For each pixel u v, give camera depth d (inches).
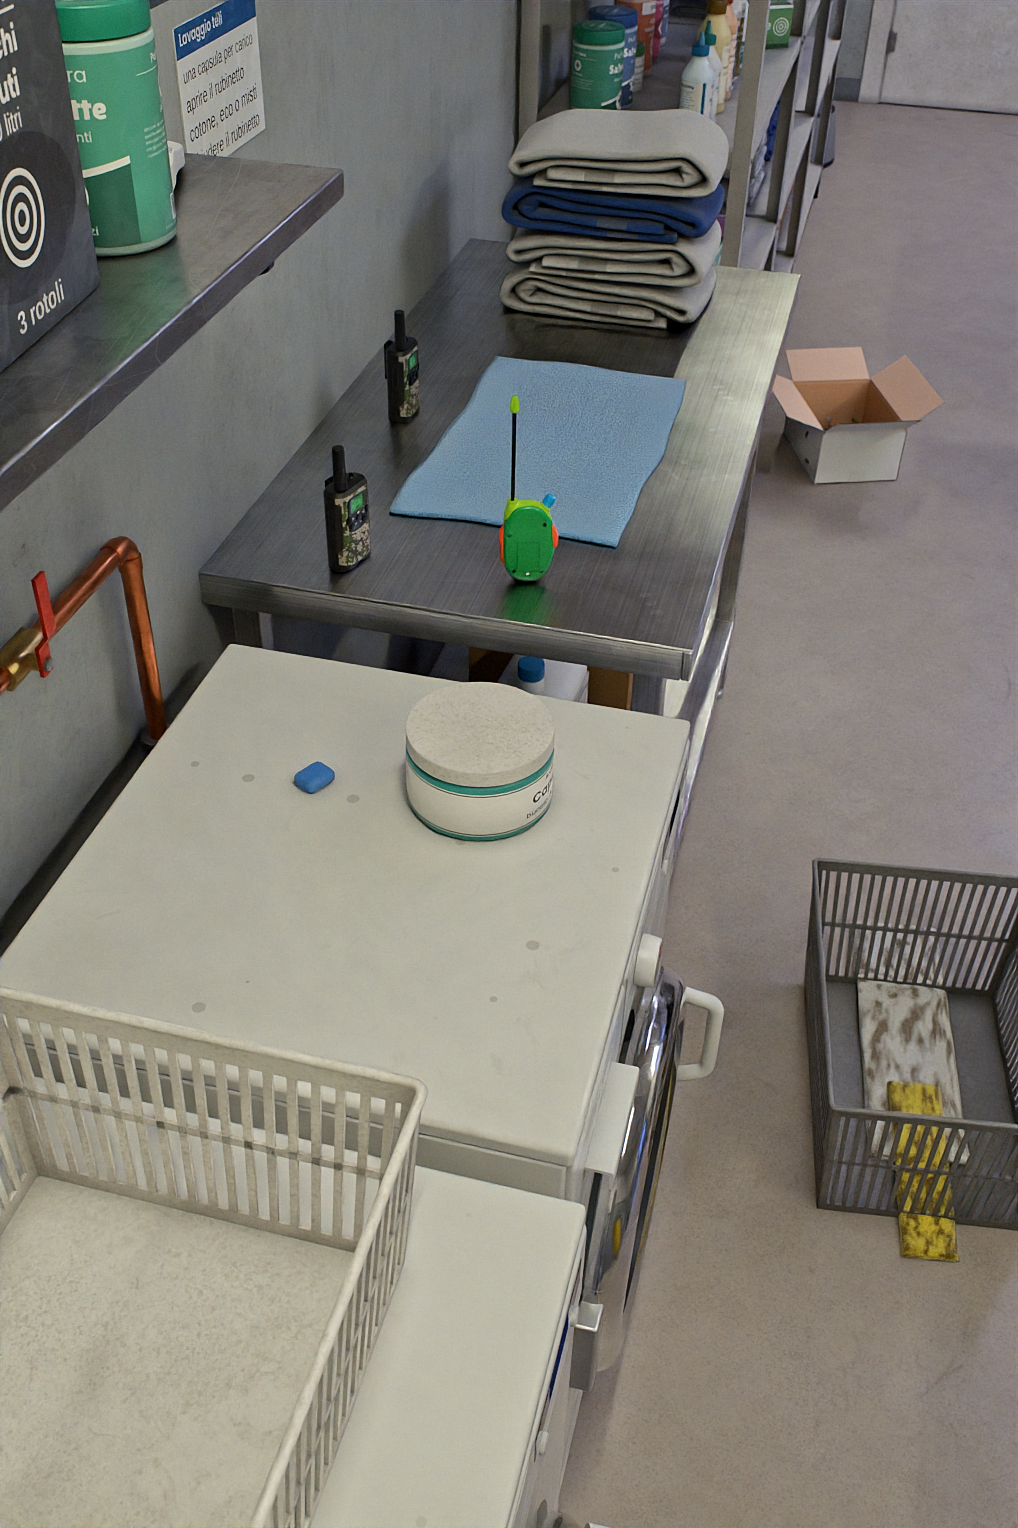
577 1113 47.27
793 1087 90.19
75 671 58.92
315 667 66.33
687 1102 89.14
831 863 91.40
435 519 73.06
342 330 82.20
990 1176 79.19
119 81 41.17
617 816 58.71
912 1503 70.70
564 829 58.03
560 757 61.59
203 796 59.18
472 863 56.39
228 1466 38.08
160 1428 38.82
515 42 107.21
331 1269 42.57
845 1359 76.39
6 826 55.75
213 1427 38.87
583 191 88.73
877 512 146.68
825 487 150.55
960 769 114.88
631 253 90.27
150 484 62.50
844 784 113.17
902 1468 72.01
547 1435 42.33
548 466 77.35
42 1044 41.28
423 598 67.37
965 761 115.68
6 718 54.39
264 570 69.00
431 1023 50.10
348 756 61.36
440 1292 42.24
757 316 94.22
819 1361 76.27
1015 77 255.60
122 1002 50.57
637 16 113.08
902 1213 82.63
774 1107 88.97
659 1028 59.79
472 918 54.07
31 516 53.64
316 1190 41.80
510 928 53.71
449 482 75.71
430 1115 47.10
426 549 70.78
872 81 261.27
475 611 66.60
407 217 89.94
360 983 51.46
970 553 140.76
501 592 67.90
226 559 69.70
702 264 89.59
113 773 63.84
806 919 101.60
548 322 92.80
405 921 53.88
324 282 78.23
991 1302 79.10
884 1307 78.74
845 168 233.76
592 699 102.02
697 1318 78.03
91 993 50.86
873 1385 75.31
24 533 53.38
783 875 105.03
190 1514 37.12
